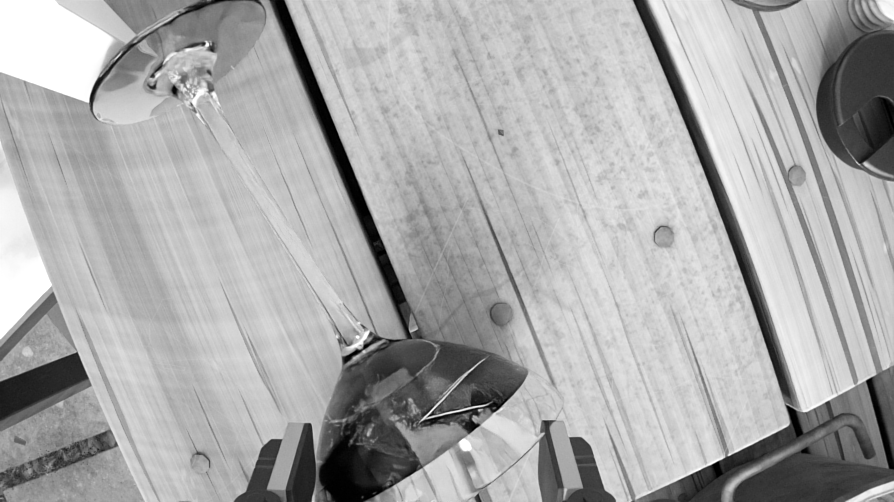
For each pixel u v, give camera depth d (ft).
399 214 0.964
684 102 0.991
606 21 0.960
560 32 0.959
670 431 0.982
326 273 0.966
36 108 0.949
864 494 1.352
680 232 0.972
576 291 0.972
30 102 0.949
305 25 0.953
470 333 0.972
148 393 0.967
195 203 0.959
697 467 0.986
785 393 1.023
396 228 0.965
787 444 1.524
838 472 1.643
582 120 0.964
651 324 0.976
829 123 0.934
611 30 0.960
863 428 1.520
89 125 0.952
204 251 0.961
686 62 0.962
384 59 0.957
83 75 0.761
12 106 0.948
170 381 0.967
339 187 0.963
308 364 0.970
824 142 0.970
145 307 0.963
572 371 0.976
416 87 0.959
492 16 0.957
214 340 0.966
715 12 0.960
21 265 1.421
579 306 0.973
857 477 1.545
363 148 0.960
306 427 0.736
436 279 0.969
